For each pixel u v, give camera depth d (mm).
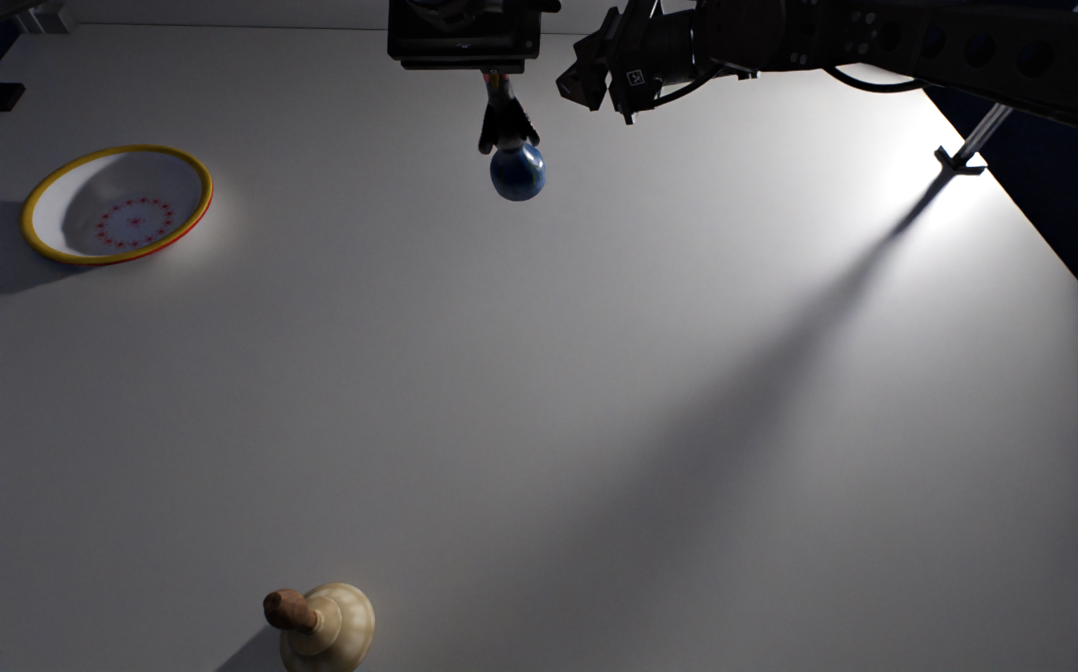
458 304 738
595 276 784
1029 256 878
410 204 833
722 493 621
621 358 711
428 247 789
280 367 665
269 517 569
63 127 867
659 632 538
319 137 901
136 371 647
